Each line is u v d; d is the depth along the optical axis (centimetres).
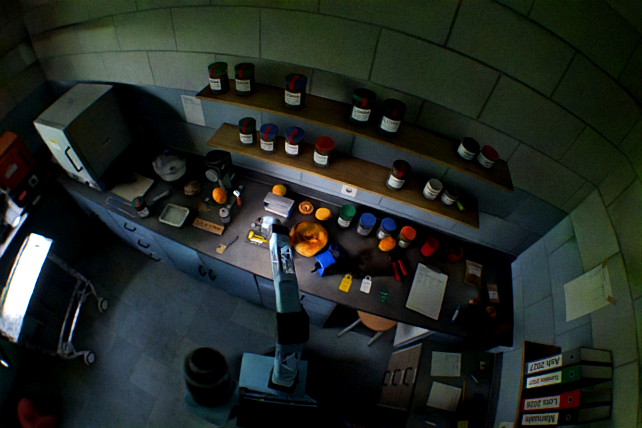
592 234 87.5
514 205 123.0
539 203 114.4
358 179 129.4
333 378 189.1
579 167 87.8
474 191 127.5
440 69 87.9
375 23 82.7
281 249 116.2
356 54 95.4
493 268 154.3
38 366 145.6
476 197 130.0
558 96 71.9
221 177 149.4
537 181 105.7
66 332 173.7
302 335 84.6
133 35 110.0
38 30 109.9
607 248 75.0
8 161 118.8
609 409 39.9
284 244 114.7
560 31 53.5
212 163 138.1
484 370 129.7
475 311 129.3
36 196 152.5
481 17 65.6
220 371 52.7
